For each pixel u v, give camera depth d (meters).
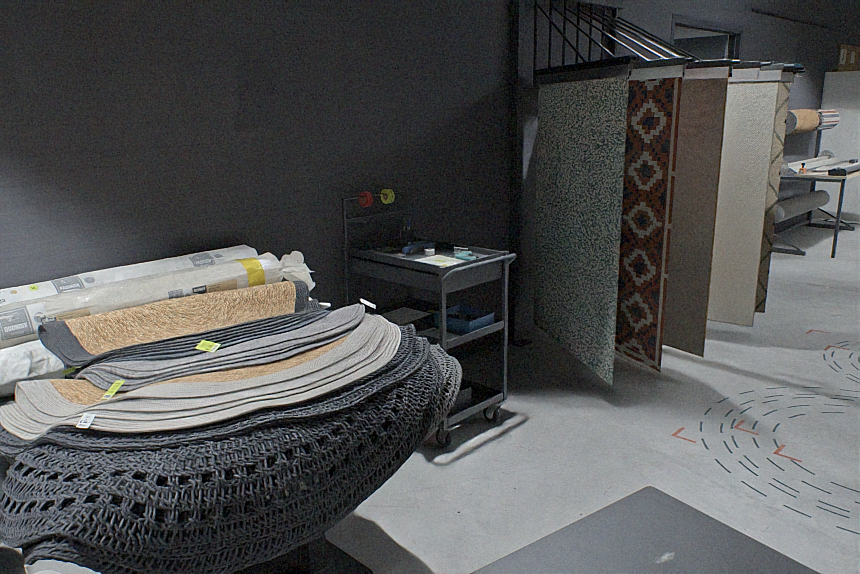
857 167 7.606
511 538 2.721
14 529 1.611
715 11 6.622
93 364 2.278
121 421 1.838
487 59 4.374
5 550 2.701
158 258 3.031
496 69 4.453
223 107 3.134
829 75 9.333
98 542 1.527
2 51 2.483
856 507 2.889
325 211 3.648
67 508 1.555
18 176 2.585
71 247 2.763
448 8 4.053
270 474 1.757
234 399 1.907
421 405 2.115
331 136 3.596
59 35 2.606
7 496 1.734
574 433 3.584
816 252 7.785
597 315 3.912
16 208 2.598
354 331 2.480
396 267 3.415
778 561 1.405
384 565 2.573
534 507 2.929
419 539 2.725
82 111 2.708
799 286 6.363
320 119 3.528
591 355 4.029
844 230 9.080
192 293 2.739
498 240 4.766
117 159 2.835
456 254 3.445
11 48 2.501
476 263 3.227
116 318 2.452
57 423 1.824
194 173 3.086
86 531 1.520
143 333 2.494
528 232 5.006
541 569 1.393
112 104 2.785
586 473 3.192
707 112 3.937
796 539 2.684
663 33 5.960
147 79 2.869
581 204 4.009
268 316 2.838
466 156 4.383
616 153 3.560
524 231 4.969
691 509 1.590
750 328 5.203
